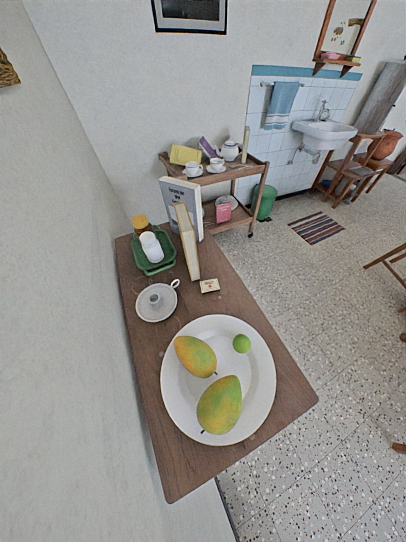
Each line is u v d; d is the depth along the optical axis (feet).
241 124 3.828
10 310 0.524
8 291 0.540
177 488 0.834
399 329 3.603
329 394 2.923
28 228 0.740
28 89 1.155
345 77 3.841
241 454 0.920
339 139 3.963
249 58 2.900
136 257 1.727
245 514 2.081
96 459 0.607
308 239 5.307
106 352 1.016
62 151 1.464
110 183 3.568
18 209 0.713
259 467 2.374
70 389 0.639
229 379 1.005
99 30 1.986
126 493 0.666
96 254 1.455
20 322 0.544
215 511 1.633
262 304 4.002
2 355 0.448
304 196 6.888
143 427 1.056
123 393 1.007
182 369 1.162
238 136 4.029
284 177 5.794
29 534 0.328
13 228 0.652
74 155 1.774
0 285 0.519
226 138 3.948
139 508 0.693
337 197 6.207
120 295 1.675
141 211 4.488
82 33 1.944
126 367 1.191
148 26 2.140
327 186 6.445
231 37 2.577
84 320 0.925
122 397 0.977
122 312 1.551
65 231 1.068
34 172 0.927
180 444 0.946
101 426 0.713
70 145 1.748
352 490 2.184
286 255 4.918
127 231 3.539
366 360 3.244
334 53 3.124
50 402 0.534
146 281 1.631
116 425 0.813
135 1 1.916
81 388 0.698
